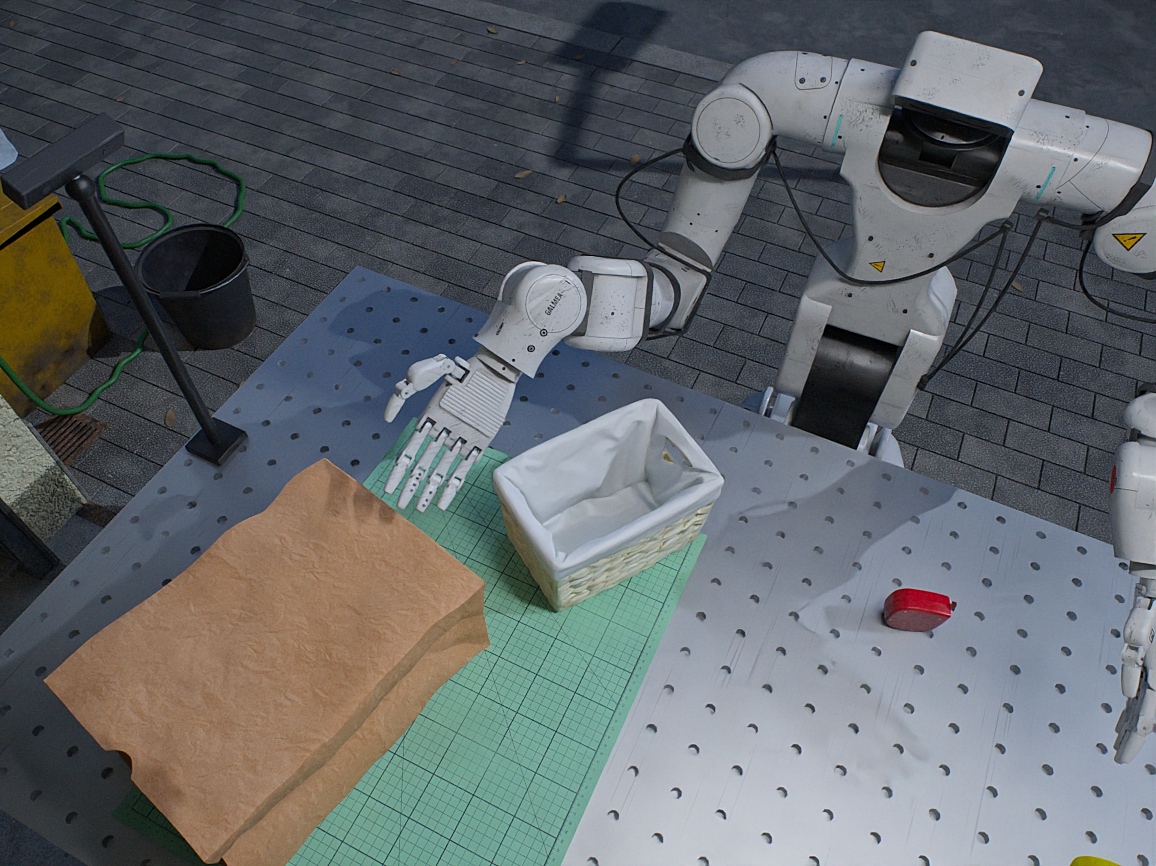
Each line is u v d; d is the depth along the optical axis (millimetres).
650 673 1011
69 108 3094
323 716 810
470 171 2898
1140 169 872
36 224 2050
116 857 886
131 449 2186
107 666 833
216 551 917
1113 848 901
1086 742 968
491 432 925
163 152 2942
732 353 2412
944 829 911
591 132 3041
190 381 1096
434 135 3020
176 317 2280
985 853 897
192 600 883
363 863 882
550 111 3117
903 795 931
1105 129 882
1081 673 1016
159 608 876
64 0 3563
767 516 1143
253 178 2862
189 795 762
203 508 1141
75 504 2059
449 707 981
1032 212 2798
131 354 2360
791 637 1040
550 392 1268
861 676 1011
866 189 1005
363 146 2975
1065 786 938
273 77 3232
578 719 974
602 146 2990
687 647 1031
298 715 811
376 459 1192
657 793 929
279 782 772
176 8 3534
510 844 894
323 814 893
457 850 890
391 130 3035
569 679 1002
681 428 1044
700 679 1007
